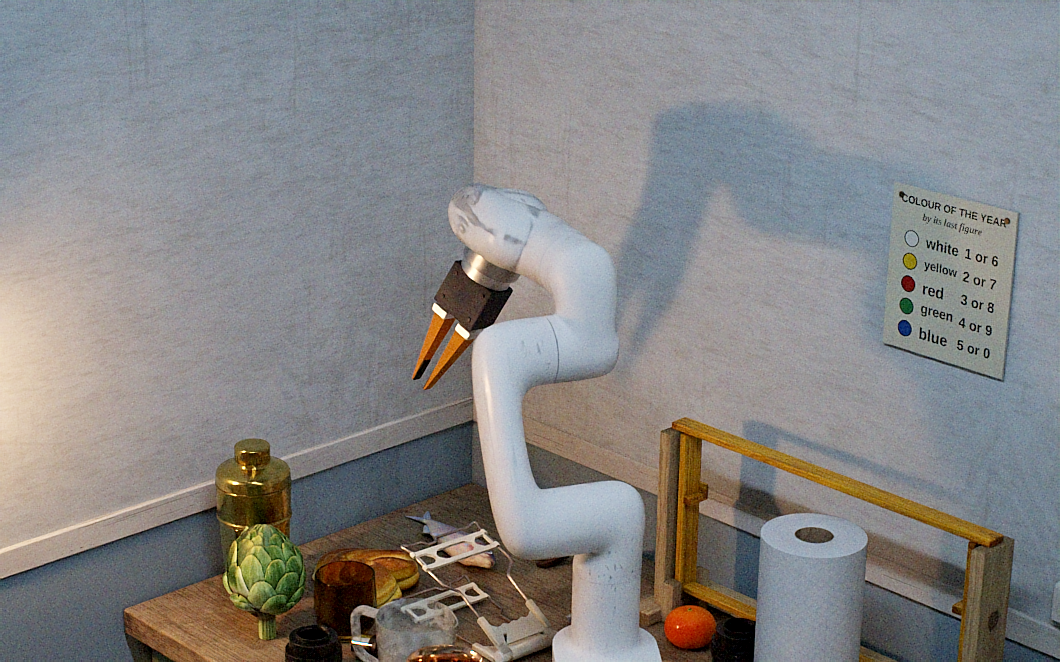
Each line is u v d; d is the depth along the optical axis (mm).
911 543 2667
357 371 3038
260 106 2798
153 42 2657
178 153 2727
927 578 2655
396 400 3105
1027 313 2465
